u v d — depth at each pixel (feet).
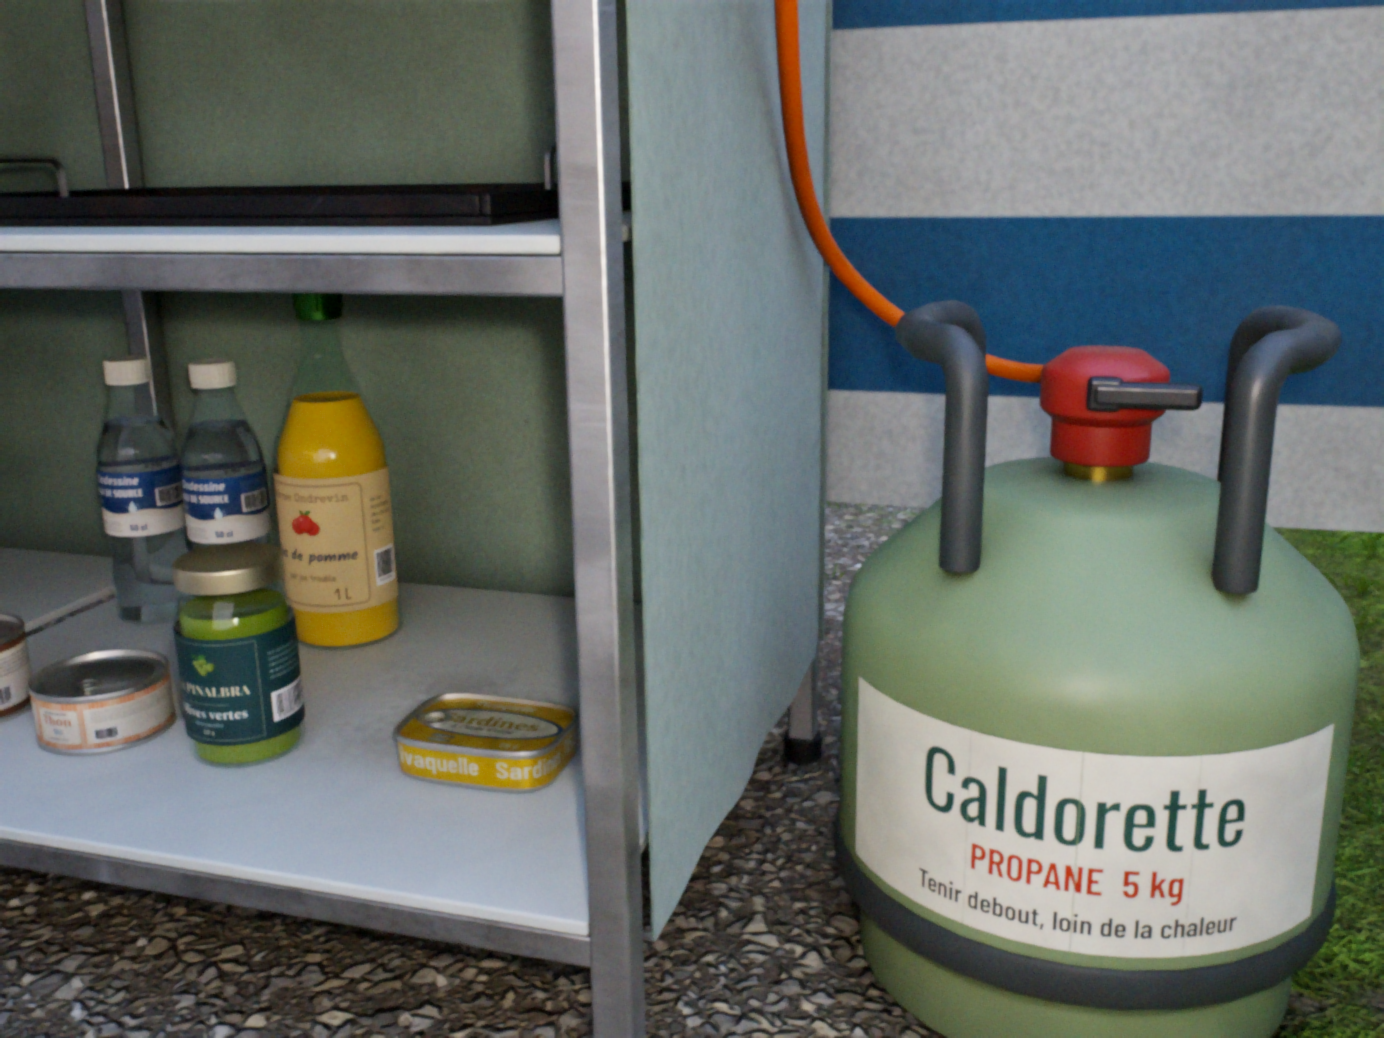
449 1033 2.410
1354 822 3.113
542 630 3.360
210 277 1.962
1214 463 3.946
